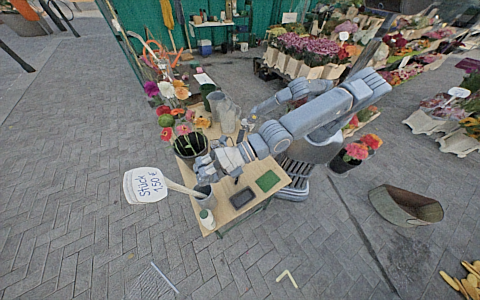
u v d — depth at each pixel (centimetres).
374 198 150.6
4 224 127.9
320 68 240.9
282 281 112.5
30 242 120.4
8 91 262.0
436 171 189.6
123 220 134.4
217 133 113.2
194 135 84.5
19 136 194.5
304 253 124.5
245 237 130.3
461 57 556.0
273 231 134.6
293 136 33.6
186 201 148.6
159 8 354.1
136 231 129.3
